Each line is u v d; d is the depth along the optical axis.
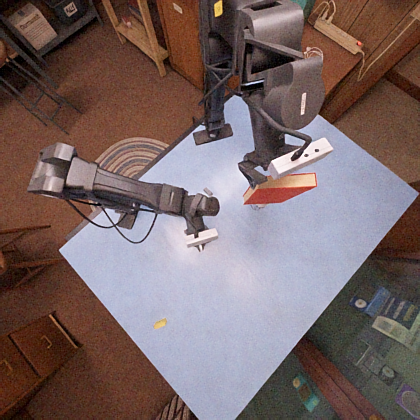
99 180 0.293
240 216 0.684
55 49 1.831
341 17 0.910
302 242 0.665
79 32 1.870
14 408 0.951
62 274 1.418
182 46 1.384
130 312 0.622
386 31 0.839
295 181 0.359
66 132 1.620
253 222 0.680
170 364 0.592
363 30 0.889
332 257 0.655
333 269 0.647
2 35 1.278
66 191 0.284
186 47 1.360
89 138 1.641
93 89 1.739
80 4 1.682
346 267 0.648
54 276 1.413
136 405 1.252
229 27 0.255
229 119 0.762
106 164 1.583
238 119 0.762
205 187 0.679
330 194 0.699
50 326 1.249
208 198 0.393
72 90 1.738
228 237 0.669
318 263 0.651
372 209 0.688
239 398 0.574
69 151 0.265
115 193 0.312
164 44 1.573
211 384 0.581
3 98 1.721
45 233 1.480
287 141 0.742
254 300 0.628
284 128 0.192
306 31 0.934
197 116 1.677
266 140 0.267
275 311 0.621
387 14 0.800
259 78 0.211
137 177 0.718
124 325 0.615
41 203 1.527
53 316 1.361
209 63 0.385
